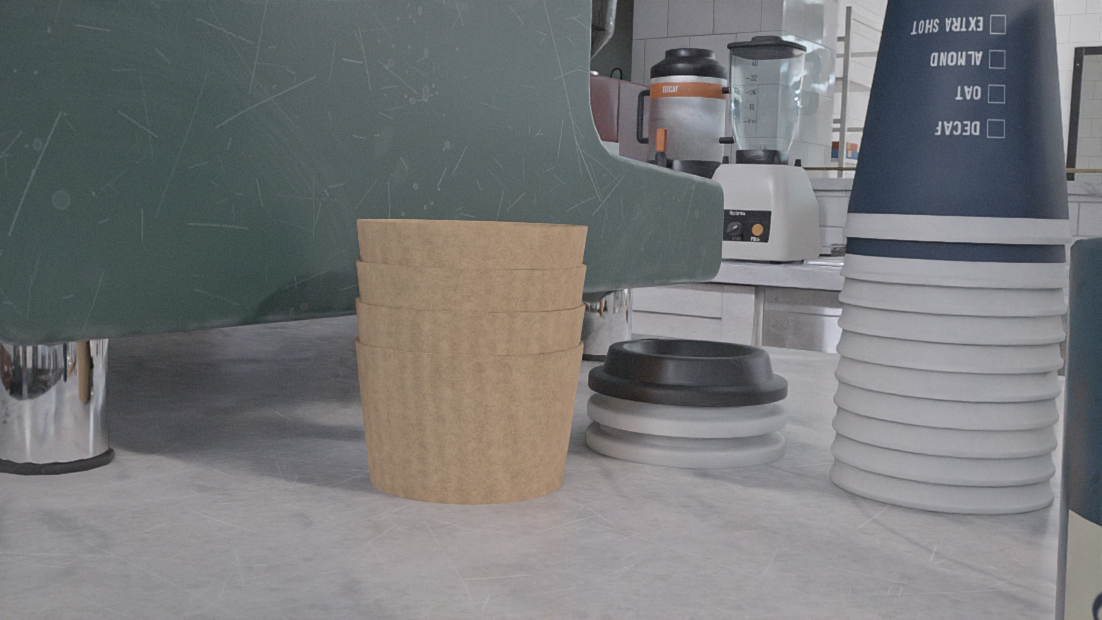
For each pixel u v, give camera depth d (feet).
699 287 7.166
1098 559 0.553
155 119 1.367
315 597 1.050
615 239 2.324
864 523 1.356
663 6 11.359
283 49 1.530
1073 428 0.580
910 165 1.422
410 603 1.042
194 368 2.402
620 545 1.239
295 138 1.560
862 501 1.459
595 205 2.247
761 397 1.638
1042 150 1.400
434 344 1.354
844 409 1.517
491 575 1.127
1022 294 1.397
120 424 1.802
